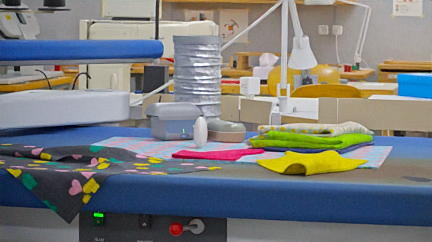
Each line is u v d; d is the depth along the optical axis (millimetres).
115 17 4269
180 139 2490
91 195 1922
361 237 1947
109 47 2683
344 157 2262
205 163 2172
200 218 1980
